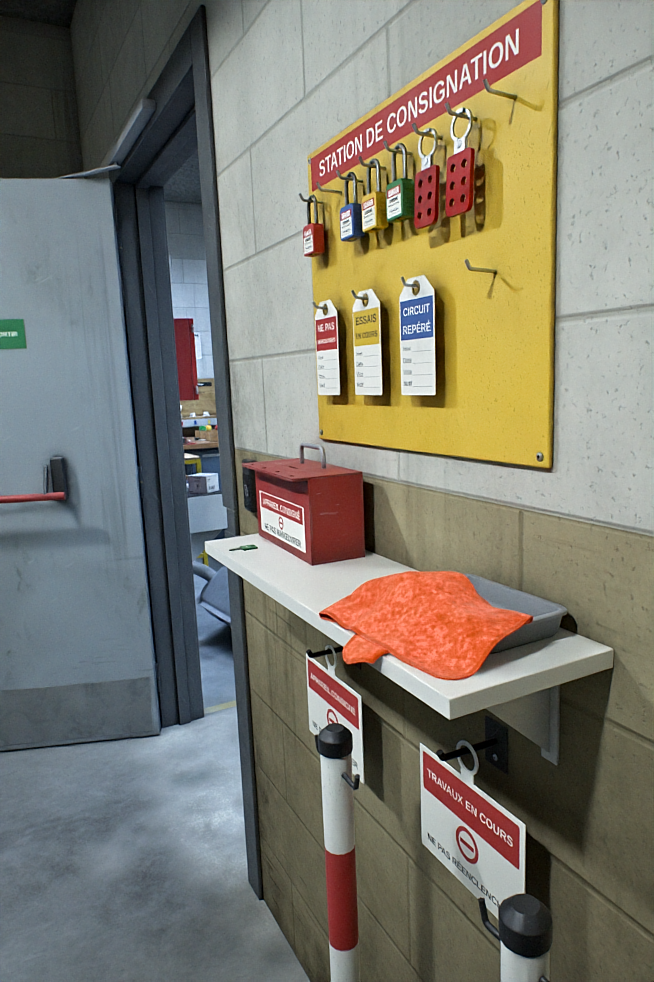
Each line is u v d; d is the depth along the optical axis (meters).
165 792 2.293
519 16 0.672
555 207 0.666
